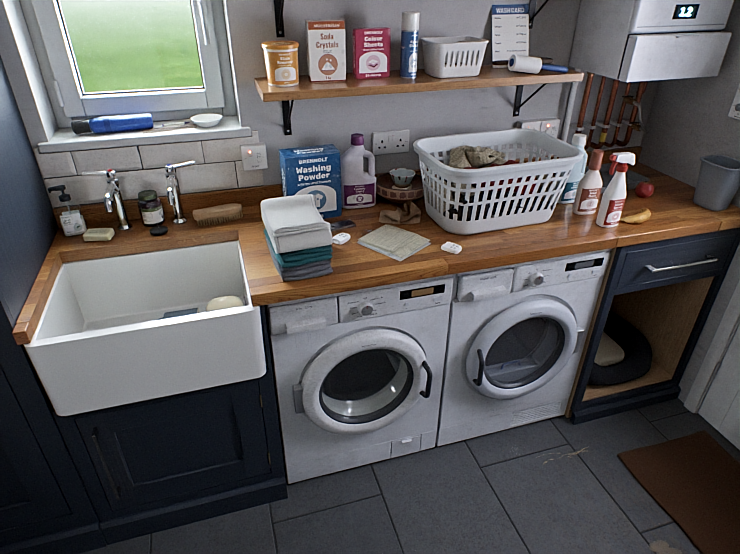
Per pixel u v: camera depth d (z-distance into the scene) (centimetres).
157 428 160.6
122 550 174.2
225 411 165.2
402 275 154.4
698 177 192.7
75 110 173.8
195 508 179.5
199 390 156.8
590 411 221.2
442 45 165.6
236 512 186.3
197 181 183.5
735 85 188.8
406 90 165.9
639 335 238.8
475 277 169.3
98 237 167.9
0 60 148.7
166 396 154.3
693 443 212.3
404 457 207.0
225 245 177.7
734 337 204.5
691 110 207.4
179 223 180.0
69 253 164.0
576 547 175.7
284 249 141.2
